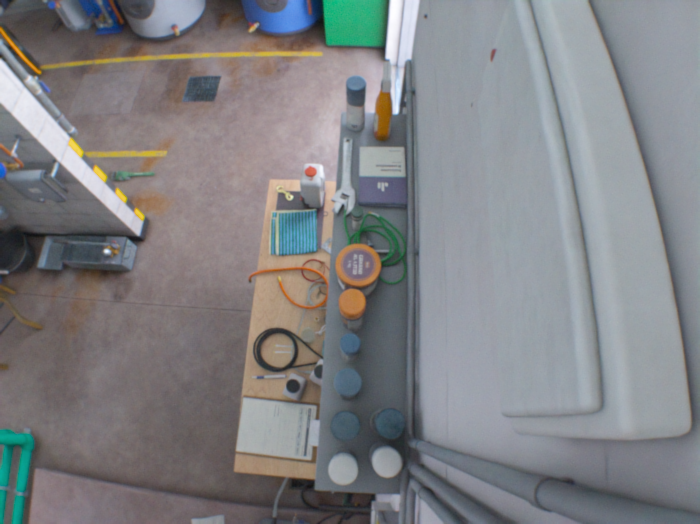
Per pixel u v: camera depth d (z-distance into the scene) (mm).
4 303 2492
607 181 193
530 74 241
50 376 2538
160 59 3532
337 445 1057
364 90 1242
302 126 3201
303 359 1682
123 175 3053
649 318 168
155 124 3258
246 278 2764
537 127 232
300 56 3479
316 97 3304
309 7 3188
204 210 2955
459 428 567
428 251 927
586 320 181
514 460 360
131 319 2676
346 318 1035
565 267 195
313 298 1773
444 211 764
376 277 1089
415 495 825
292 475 1522
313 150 3117
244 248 2842
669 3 172
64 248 2726
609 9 227
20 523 2123
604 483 217
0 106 1531
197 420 2442
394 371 1123
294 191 1959
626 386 159
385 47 3406
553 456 286
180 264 2810
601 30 239
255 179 3037
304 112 3251
